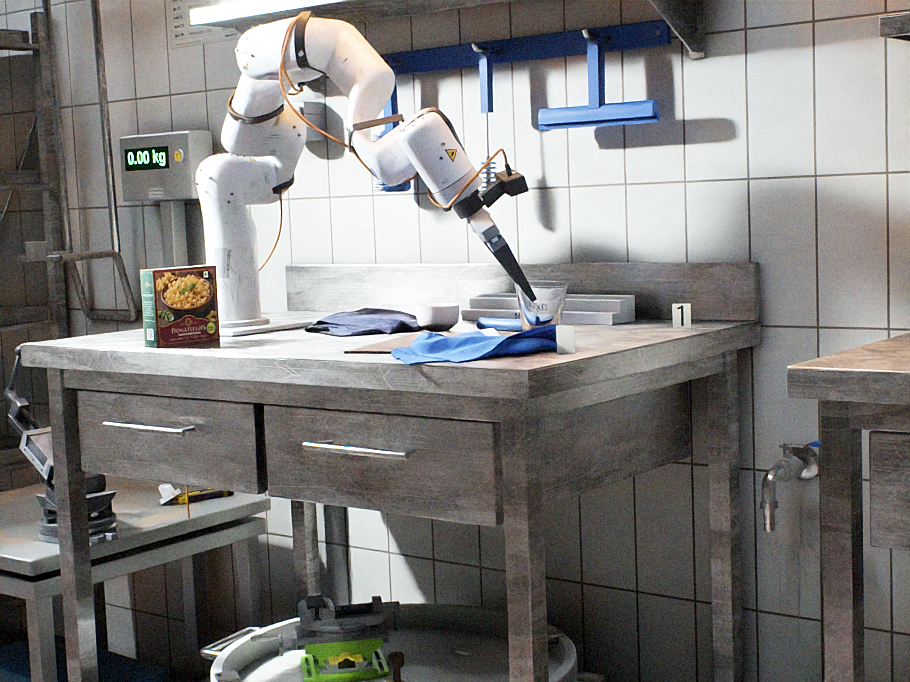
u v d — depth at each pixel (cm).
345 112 293.4
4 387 376.4
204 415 232.0
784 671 245.0
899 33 197.7
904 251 224.7
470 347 201.1
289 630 274.3
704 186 245.0
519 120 267.1
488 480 197.5
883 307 227.7
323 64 229.7
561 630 273.2
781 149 235.6
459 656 264.3
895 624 231.9
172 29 322.6
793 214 235.5
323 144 298.0
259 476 226.4
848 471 177.8
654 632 260.4
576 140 259.8
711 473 241.5
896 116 223.3
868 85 225.5
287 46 227.2
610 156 255.8
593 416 217.8
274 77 238.2
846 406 177.1
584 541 267.8
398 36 282.8
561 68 260.2
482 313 261.6
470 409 196.5
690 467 252.3
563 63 259.9
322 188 299.5
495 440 196.8
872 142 226.1
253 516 308.8
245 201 259.7
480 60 263.3
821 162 231.6
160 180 317.7
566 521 269.8
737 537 242.5
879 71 224.2
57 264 352.5
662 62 247.5
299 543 304.0
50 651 265.0
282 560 318.4
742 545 247.5
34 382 368.1
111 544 272.9
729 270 241.0
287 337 244.5
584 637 270.0
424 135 209.9
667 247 250.6
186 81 321.6
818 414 236.4
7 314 345.4
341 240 297.7
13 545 271.1
